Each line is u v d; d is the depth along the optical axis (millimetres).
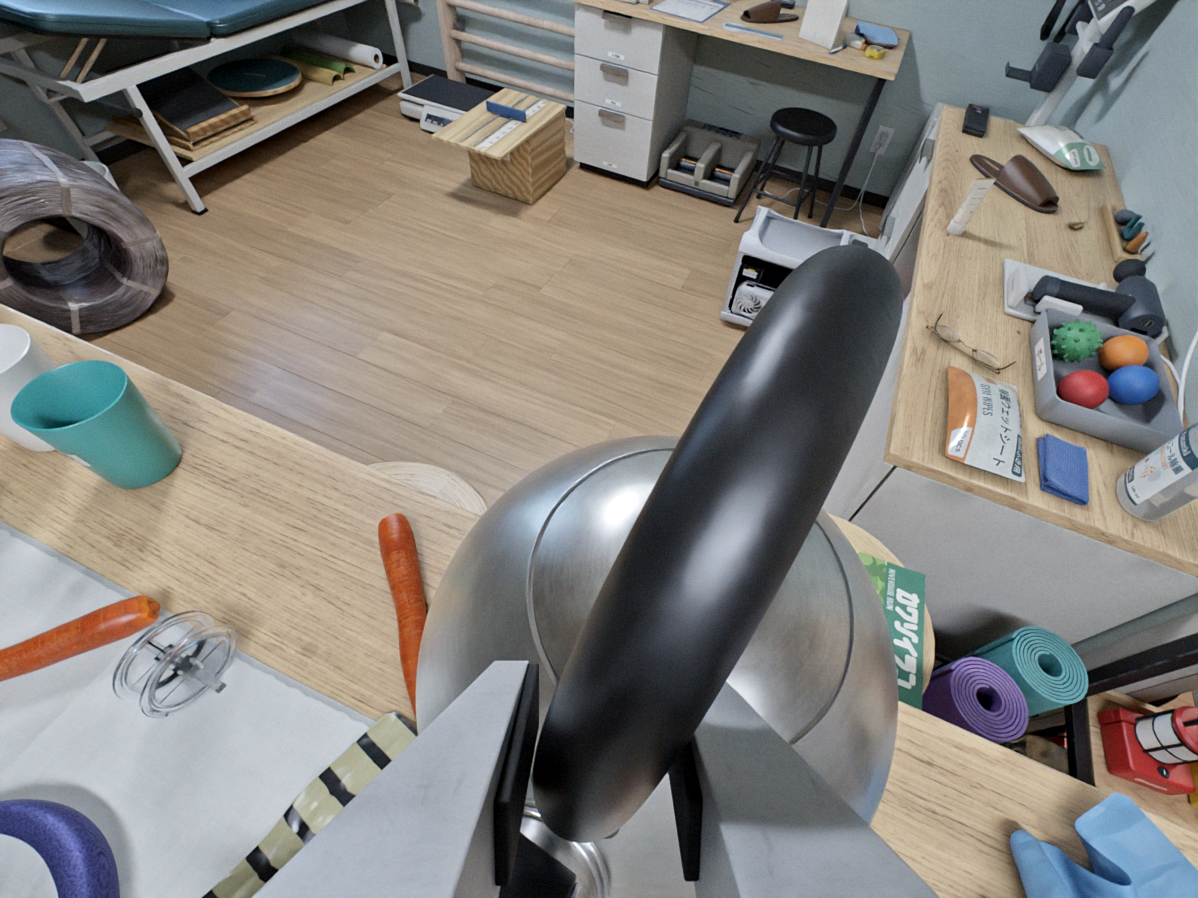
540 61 2853
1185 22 1374
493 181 2515
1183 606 766
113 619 391
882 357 75
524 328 2030
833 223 2670
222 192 2378
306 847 56
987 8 2132
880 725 152
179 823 348
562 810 77
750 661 132
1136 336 924
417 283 2130
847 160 2242
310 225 2292
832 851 57
